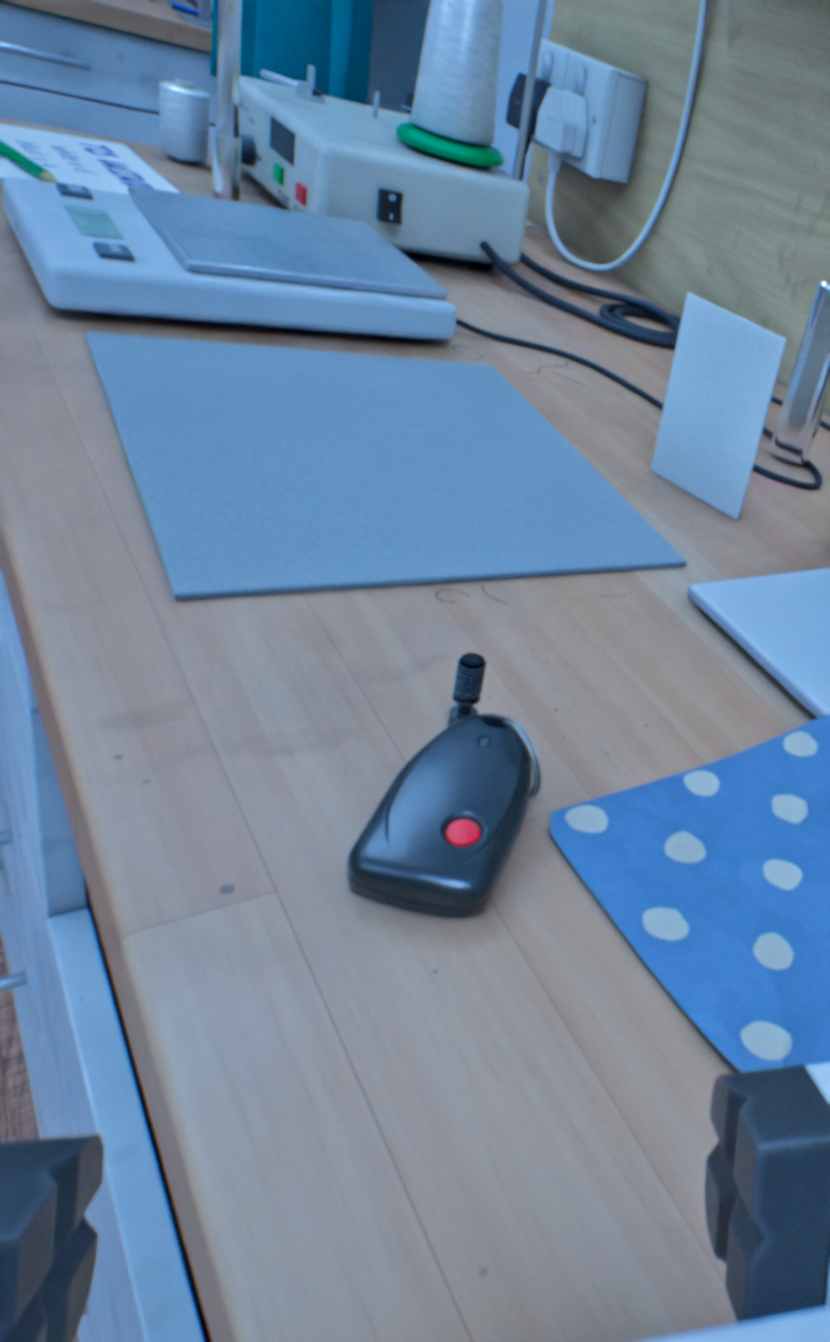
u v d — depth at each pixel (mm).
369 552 354
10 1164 78
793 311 715
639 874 261
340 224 613
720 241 767
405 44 1231
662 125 804
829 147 672
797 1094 99
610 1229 183
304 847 237
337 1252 167
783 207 711
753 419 463
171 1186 187
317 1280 163
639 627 372
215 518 343
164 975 199
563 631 354
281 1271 162
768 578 422
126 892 213
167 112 731
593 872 256
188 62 1474
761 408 458
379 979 213
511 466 455
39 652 268
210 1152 174
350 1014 204
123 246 469
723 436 475
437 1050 203
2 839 664
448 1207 178
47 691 259
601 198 880
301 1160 178
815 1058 225
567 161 849
